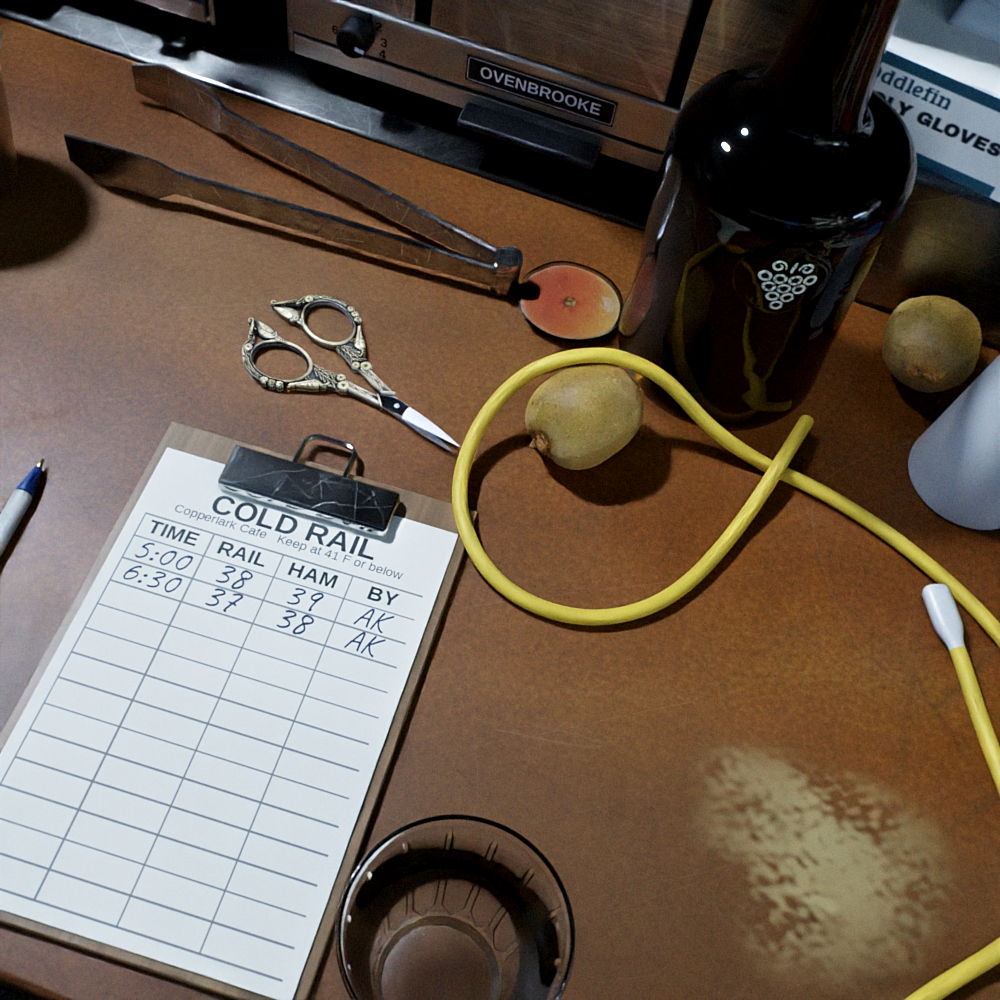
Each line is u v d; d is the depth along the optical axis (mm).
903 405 598
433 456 551
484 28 606
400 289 603
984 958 447
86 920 424
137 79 641
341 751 467
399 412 557
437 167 653
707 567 527
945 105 535
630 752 485
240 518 517
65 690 468
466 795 468
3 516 502
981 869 475
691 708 498
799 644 520
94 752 456
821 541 549
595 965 440
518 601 510
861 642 523
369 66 649
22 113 641
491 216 637
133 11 694
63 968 420
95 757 455
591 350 536
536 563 527
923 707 510
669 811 474
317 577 506
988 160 544
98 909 427
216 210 618
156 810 447
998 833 483
